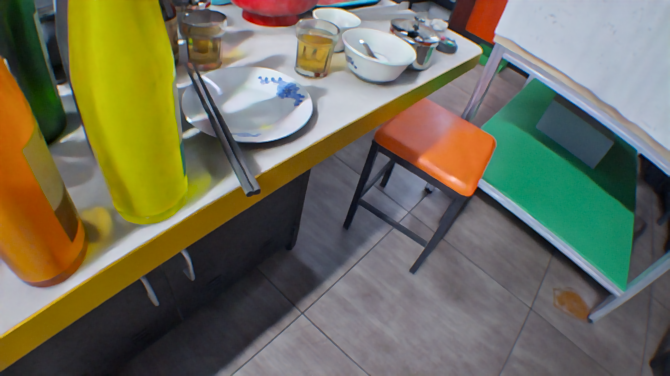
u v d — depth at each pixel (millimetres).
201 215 310
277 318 1003
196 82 404
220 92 415
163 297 728
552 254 1368
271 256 1142
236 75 435
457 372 969
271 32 572
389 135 959
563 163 1448
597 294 1255
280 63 502
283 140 387
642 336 1133
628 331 1143
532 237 1414
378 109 470
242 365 891
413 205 1413
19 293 215
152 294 623
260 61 497
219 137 334
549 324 1127
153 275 654
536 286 1237
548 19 827
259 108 407
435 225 1361
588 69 813
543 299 1200
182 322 935
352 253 1207
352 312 1058
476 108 1158
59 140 327
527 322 1122
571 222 1181
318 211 1305
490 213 1465
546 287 1241
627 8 664
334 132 414
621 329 1147
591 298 1236
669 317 1219
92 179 303
